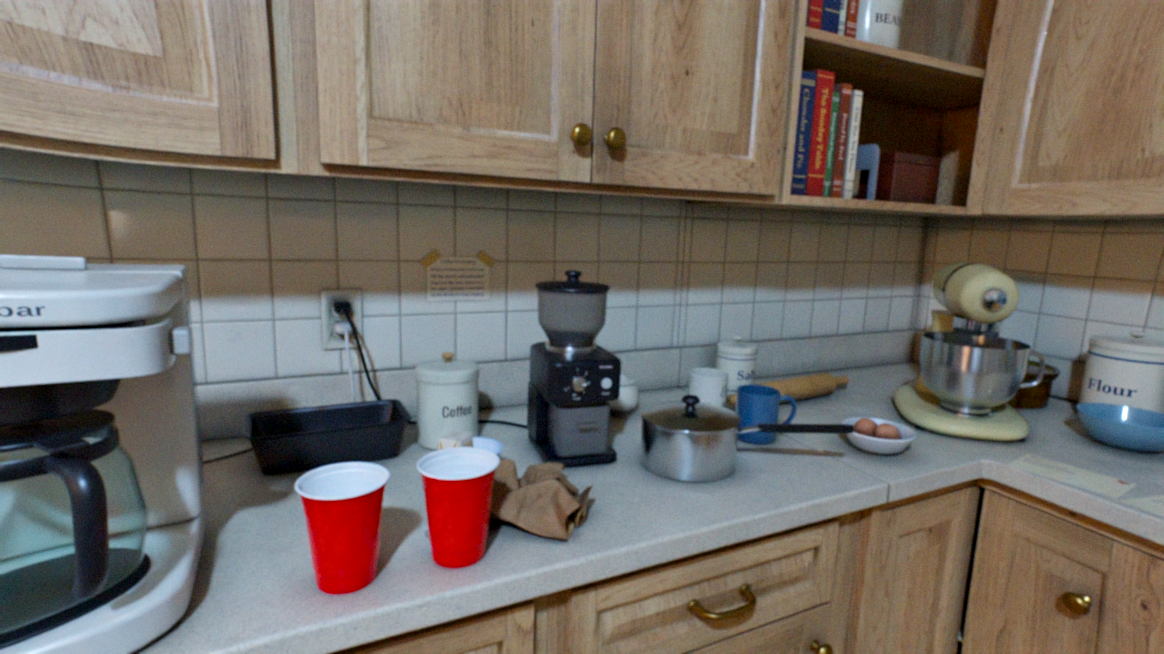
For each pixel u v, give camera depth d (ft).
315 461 3.278
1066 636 3.655
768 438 3.913
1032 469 3.701
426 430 3.626
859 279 6.043
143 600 1.976
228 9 2.491
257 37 2.547
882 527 3.636
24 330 2.053
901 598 3.874
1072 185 4.294
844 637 3.740
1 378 1.708
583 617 2.719
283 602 2.195
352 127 2.764
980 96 5.449
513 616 2.550
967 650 4.144
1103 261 5.072
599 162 3.350
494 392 4.411
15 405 1.773
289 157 2.724
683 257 5.034
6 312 1.688
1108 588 3.461
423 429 3.639
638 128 3.445
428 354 4.191
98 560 1.785
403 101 2.856
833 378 5.074
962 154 5.983
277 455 3.180
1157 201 3.937
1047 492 3.562
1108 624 3.485
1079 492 3.431
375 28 2.762
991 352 4.045
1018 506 3.806
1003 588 3.917
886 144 5.833
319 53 2.657
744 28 3.644
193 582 2.215
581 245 4.584
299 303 3.773
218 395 3.615
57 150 2.395
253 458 3.409
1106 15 4.156
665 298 5.019
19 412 1.785
